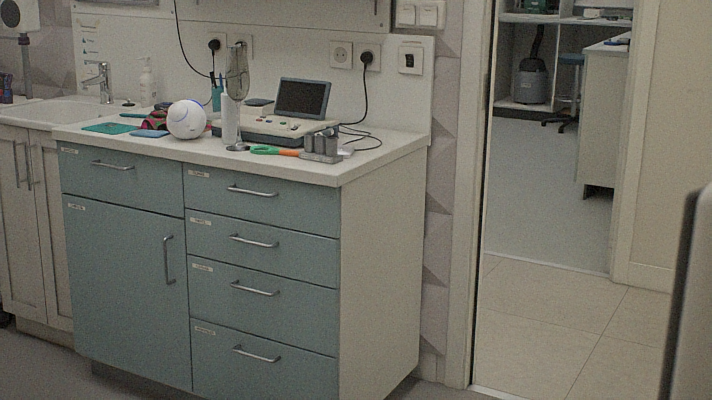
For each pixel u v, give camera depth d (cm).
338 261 208.7
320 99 239.3
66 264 278.6
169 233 234.8
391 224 233.9
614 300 343.9
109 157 239.4
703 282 29.0
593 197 491.0
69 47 317.4
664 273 350.7
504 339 307.4
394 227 236.0
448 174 252.4
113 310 255.0
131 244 243.7
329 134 232.6
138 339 252.5
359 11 249.0
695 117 330.4
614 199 363.7
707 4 318.3
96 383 271.8
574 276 369.1
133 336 253.3
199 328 238.0
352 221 211.9
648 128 340.6
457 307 263.7
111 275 251.5
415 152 241.4
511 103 733.1
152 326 247.9
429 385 273.8
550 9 725.1
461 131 248.1
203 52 282.8
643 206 349.4
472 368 272.7
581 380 278.5
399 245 241.2
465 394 268.5
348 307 217.3
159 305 244.1
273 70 270.0
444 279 262.3
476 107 243.8
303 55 262.8
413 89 246.3
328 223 206.0
